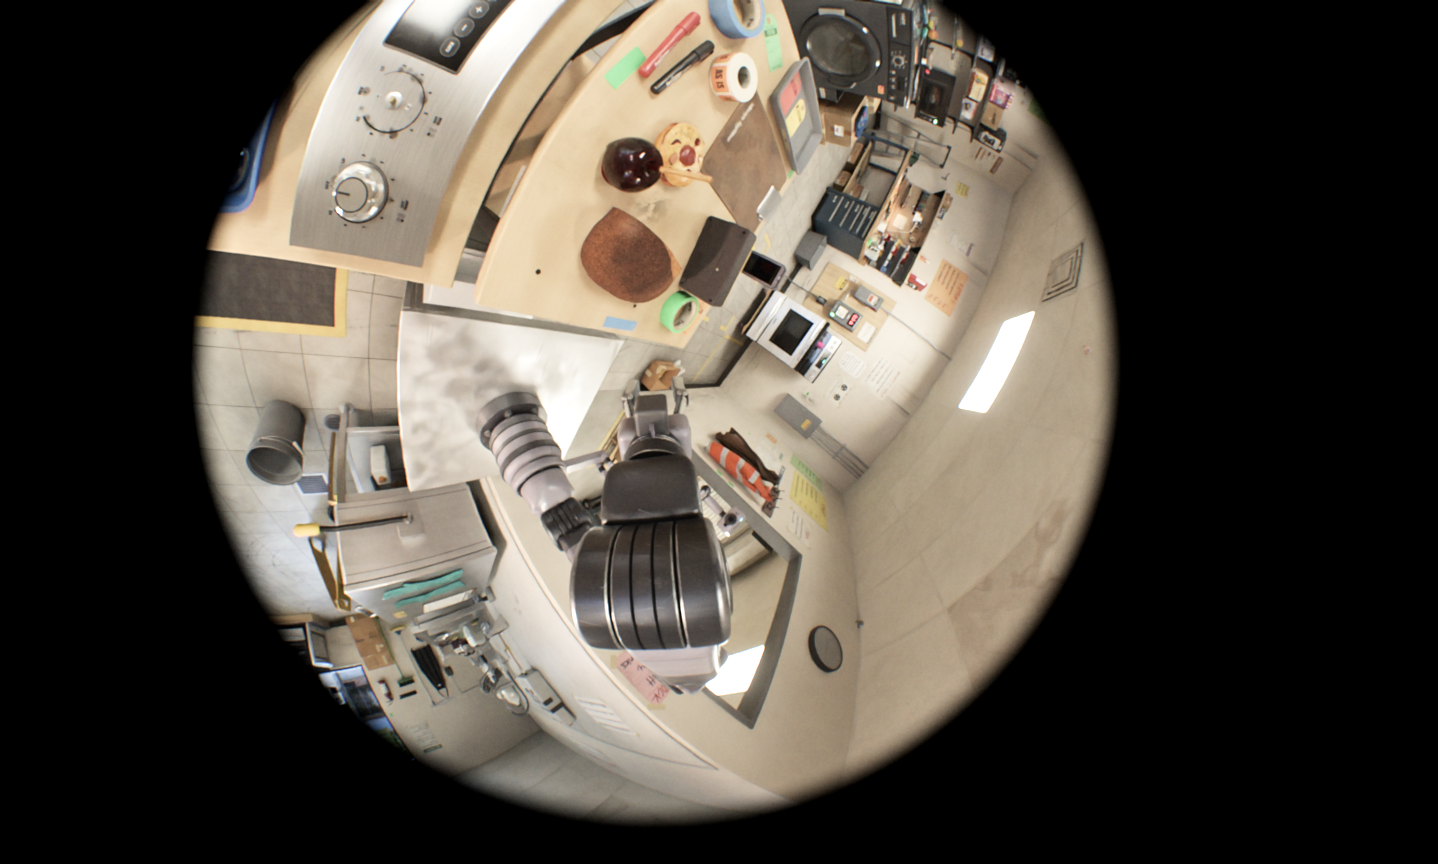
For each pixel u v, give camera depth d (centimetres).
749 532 356.5
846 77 75.4
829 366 333.7
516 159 63.4
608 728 48.3
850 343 316.1
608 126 24.2
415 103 9.9
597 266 33.2
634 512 11.1
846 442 310.3
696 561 7.3
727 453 200.1
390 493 64.3
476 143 18.9
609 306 45.6
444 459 54.2
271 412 35.3
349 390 71.6
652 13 14.4
